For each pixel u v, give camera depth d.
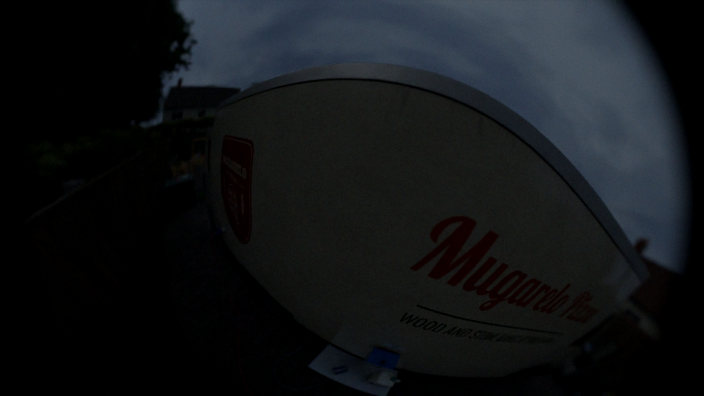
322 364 0.679
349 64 0.343
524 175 0.203
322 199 0.517
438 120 0.302
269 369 0.672
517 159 0.208
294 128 0.503
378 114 0.367
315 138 0.473
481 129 0.249
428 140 0.330
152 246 0.626
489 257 0.302
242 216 0.888
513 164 0.220
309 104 0.451
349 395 0.585
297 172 0.541
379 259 0.475
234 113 0.734
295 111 0.484
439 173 0.339
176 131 5.089
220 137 0.932
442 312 0.408
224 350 0.586
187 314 0.620
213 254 1.784
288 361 0.878
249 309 1.332
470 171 0.297
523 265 0.225
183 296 0.776
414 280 0.436
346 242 0.516
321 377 0.785
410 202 0.392
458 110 0.266
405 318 0.489
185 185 2.081
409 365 0.593
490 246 0.298
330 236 0.541
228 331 0.856
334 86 0.394
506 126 0.198
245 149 0.699
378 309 0.537
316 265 0.622
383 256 0.466
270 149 0.588
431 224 0.378
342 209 0.491
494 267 0.294
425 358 0.507
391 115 0.353
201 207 2.618
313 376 0.777
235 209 0.939
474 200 0.307
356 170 0.438
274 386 0.481
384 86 0.333
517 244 0.242
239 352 0.685
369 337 0.634
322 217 0.536
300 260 0.666
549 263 0.145
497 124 0.217
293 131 0.508
